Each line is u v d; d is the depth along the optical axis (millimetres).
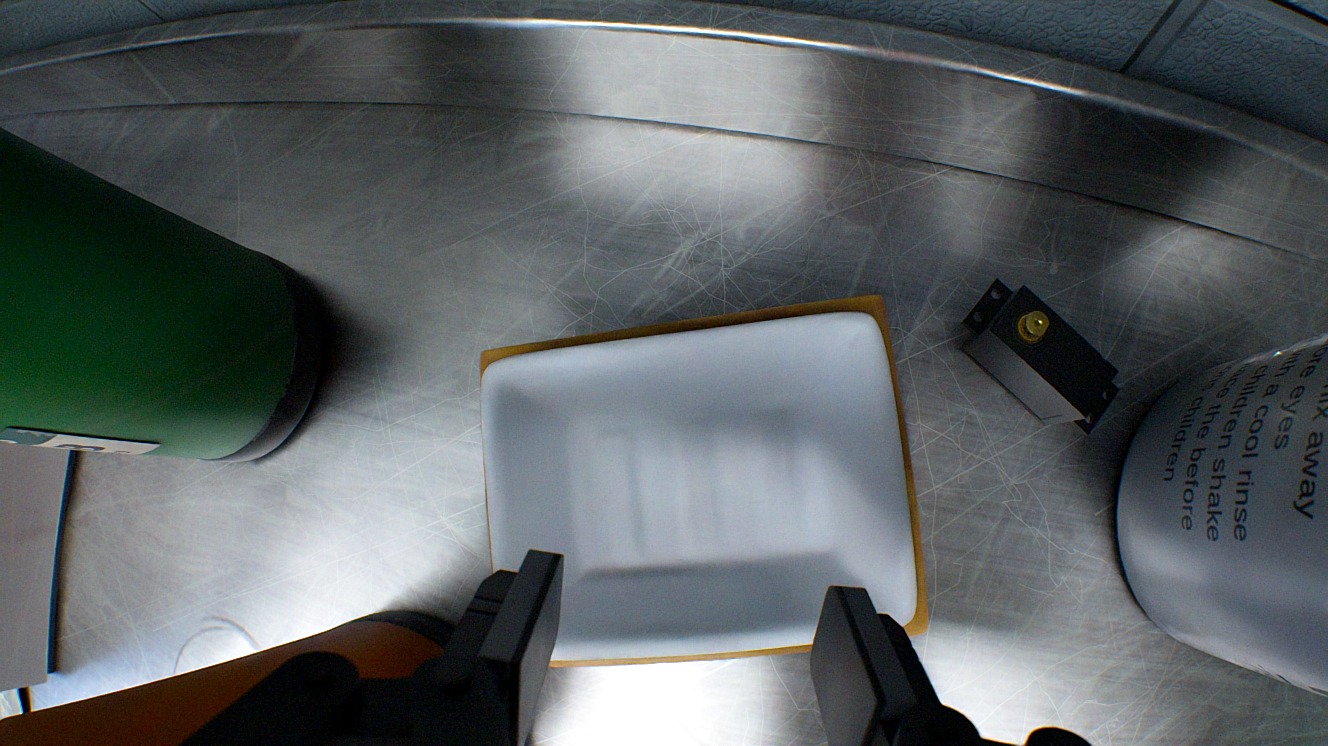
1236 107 151
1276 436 113
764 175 230
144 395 163
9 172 113
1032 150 191
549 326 232
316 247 257
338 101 270
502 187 247
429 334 239
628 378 181
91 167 305
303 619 225
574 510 193
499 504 171
